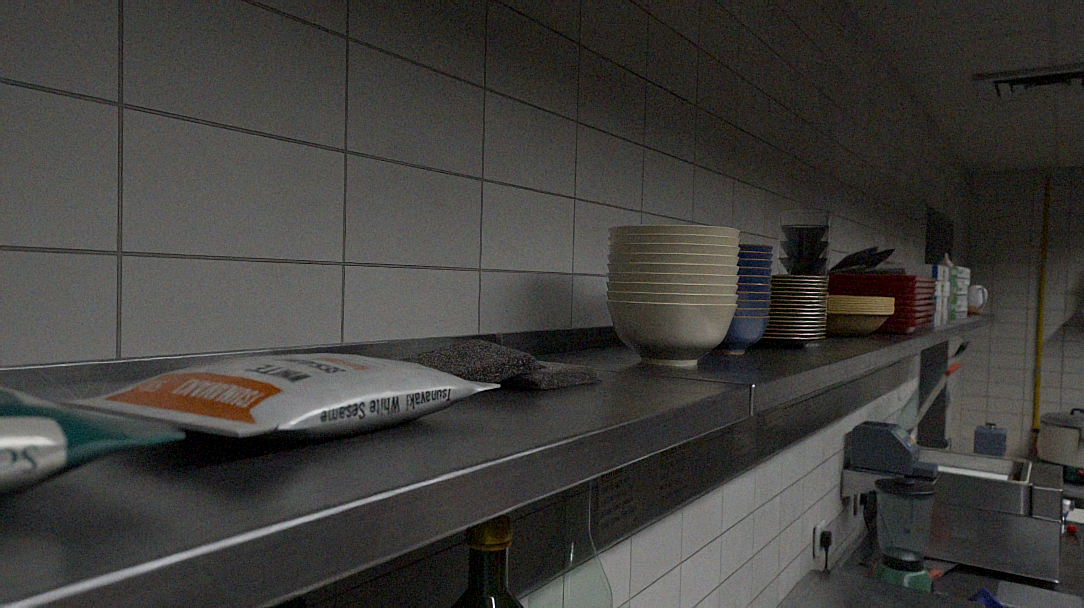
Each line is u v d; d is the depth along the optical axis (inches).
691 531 56.11
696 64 53.43
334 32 27.06
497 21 34.70
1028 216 204.20
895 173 117.52
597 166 42.68
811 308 46.09
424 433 17.79
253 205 24.62
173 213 22.44
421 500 13.62
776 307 45.46
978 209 210.25
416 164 30.72
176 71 22.36
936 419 184.27
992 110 138.48
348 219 27.91
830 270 75.37
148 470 13.90
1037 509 96.50
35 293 19.56
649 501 50.00
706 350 34.38
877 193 106.99
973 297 132.29
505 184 35.69
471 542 22.19
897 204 120.07
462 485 14.55
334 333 27.58
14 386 18.61
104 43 20.70
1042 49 103.76
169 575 9.78
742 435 64.43
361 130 28.26
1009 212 206.45
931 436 184.89
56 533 10.52
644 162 47.45
